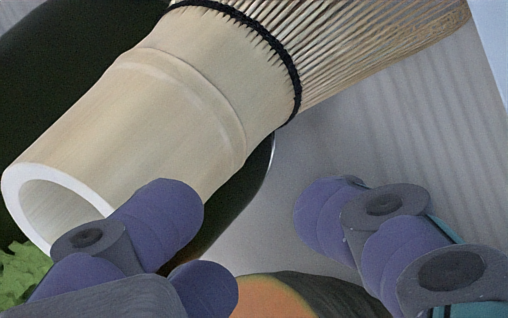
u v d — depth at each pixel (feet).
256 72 0.772
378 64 0.863
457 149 1.053
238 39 0.774
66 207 0.770
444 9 0.956
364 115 1.086
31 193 0.747
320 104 1.106
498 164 1.040
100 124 0.716
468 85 0.997
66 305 0.303
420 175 1.101
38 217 0.755
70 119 0.727
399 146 1.089
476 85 0.992
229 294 0.596
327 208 0.560
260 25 0.780
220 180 0.763
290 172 1.196
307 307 1.080
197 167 0.733
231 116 0.753
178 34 0.774
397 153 1.097
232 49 0.769
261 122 0.780
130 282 0.303
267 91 0.778
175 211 0.568
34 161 0.699
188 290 0.585
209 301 0.588
